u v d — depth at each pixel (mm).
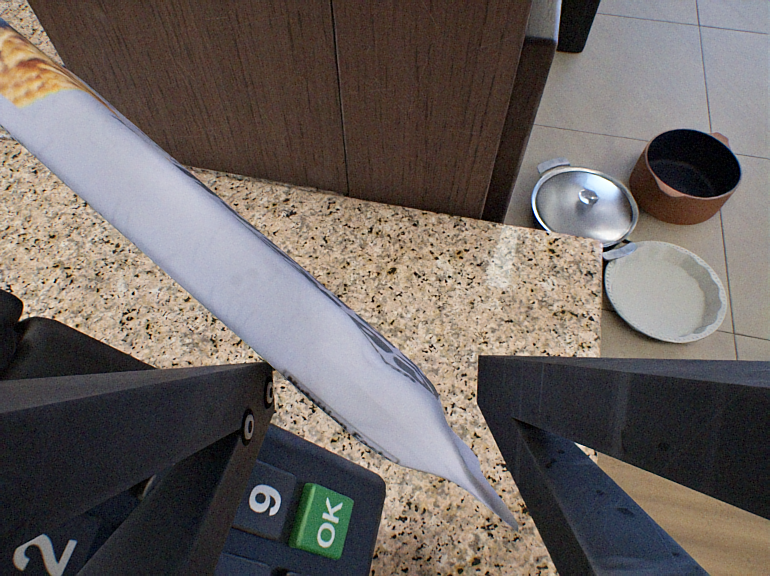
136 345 275
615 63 1767
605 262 1377
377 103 261
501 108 248
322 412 257
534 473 80
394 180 304
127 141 96
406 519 233
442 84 244
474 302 286
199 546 69
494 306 285
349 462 159
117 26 256
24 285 293
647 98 1682
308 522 138
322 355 90
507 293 289
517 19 211
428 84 245
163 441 59
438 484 240
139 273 296
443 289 290
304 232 310
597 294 288
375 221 314
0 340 100
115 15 251
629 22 1876
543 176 1438
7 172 334
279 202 321
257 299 91
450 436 89
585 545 67
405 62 238
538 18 245
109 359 115
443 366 268
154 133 315
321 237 308
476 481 86
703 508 320
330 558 142
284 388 263
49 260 301
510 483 240
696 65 1759
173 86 280
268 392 99
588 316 281
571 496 74
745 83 1714
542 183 1434
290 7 228
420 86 247
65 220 315
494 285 291
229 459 81
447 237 307
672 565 65
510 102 268
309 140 292
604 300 1321
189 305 286
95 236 309
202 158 325
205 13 239
